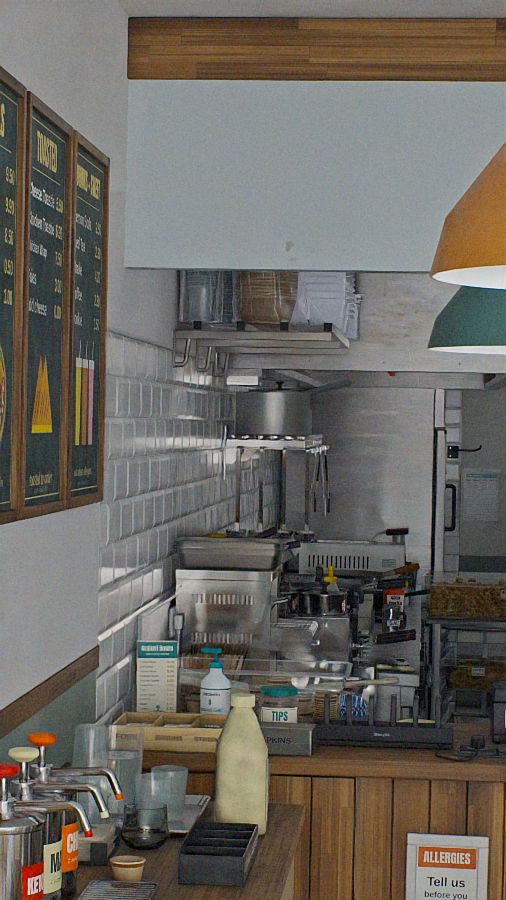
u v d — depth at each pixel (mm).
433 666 10197
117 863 3398
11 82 3393
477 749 4542
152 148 4840
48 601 3958
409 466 10193
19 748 3137
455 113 4777
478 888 4519
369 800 4550
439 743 4687
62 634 4121
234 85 4821
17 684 3670
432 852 4533
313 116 4806
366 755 4579
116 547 4833
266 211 4818
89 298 4280
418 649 7225
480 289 2233
